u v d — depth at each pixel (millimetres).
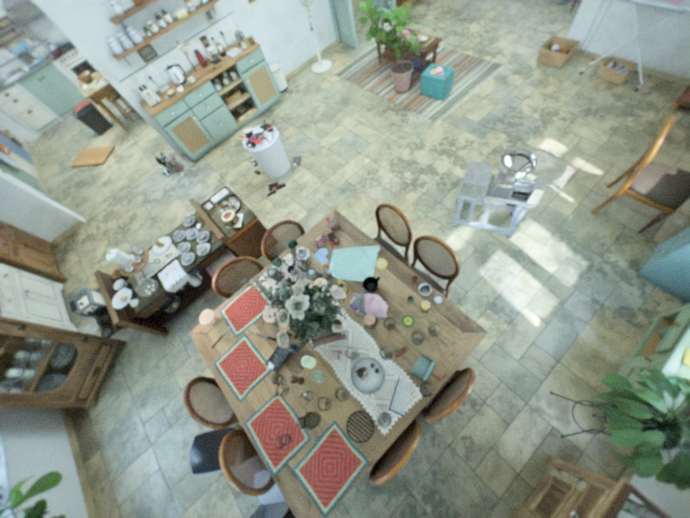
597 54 3855
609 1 3429
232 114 4677
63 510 2284
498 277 2767
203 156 4512
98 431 2785
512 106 3786
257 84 4357
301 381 1862
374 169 3713
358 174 3724
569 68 3927
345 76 4800
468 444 2208
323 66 5013
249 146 3462
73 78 5741
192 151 4305
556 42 4066
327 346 1981
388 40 4021
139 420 2762
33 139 5864
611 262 2636
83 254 3989
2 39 5146
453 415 2315
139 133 5195
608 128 3341
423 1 5530
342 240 2366
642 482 1806
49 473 1916
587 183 3058
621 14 3430
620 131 3290
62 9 2939
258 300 2246
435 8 5323
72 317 3504
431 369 1756
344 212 3477
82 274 3812
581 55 3880
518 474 2072
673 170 2448
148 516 2372
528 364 2383
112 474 2577
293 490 1634
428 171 3534
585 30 3784
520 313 2580
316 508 1576
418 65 4340
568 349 2380
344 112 4370
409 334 1920
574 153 3265
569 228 2863
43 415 2707
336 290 1471
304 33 4820
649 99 3428
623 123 3335
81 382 2763
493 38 4562
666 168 2468
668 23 3199
